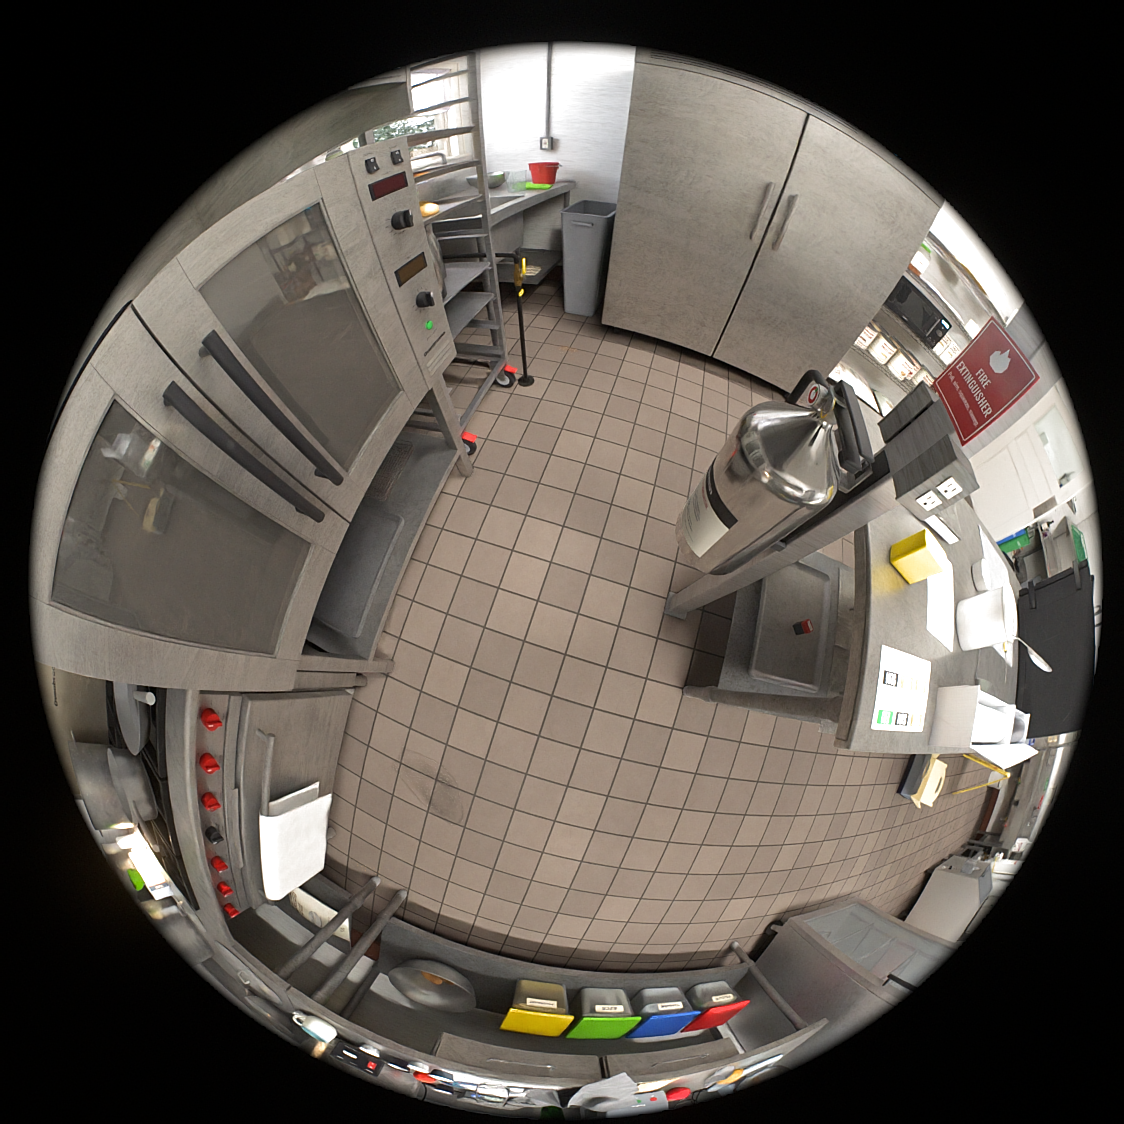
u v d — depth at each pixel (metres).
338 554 1.043
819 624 0.993
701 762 1.116
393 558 1.069
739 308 1.124
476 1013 0.503
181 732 0.262
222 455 0.268
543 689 1.179
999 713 0.222
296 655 0.543
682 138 0.341
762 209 0.538
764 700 0.650
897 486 0.262
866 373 1.493
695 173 0.510
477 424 1.463
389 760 1.080
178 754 0.248
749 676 0.962
